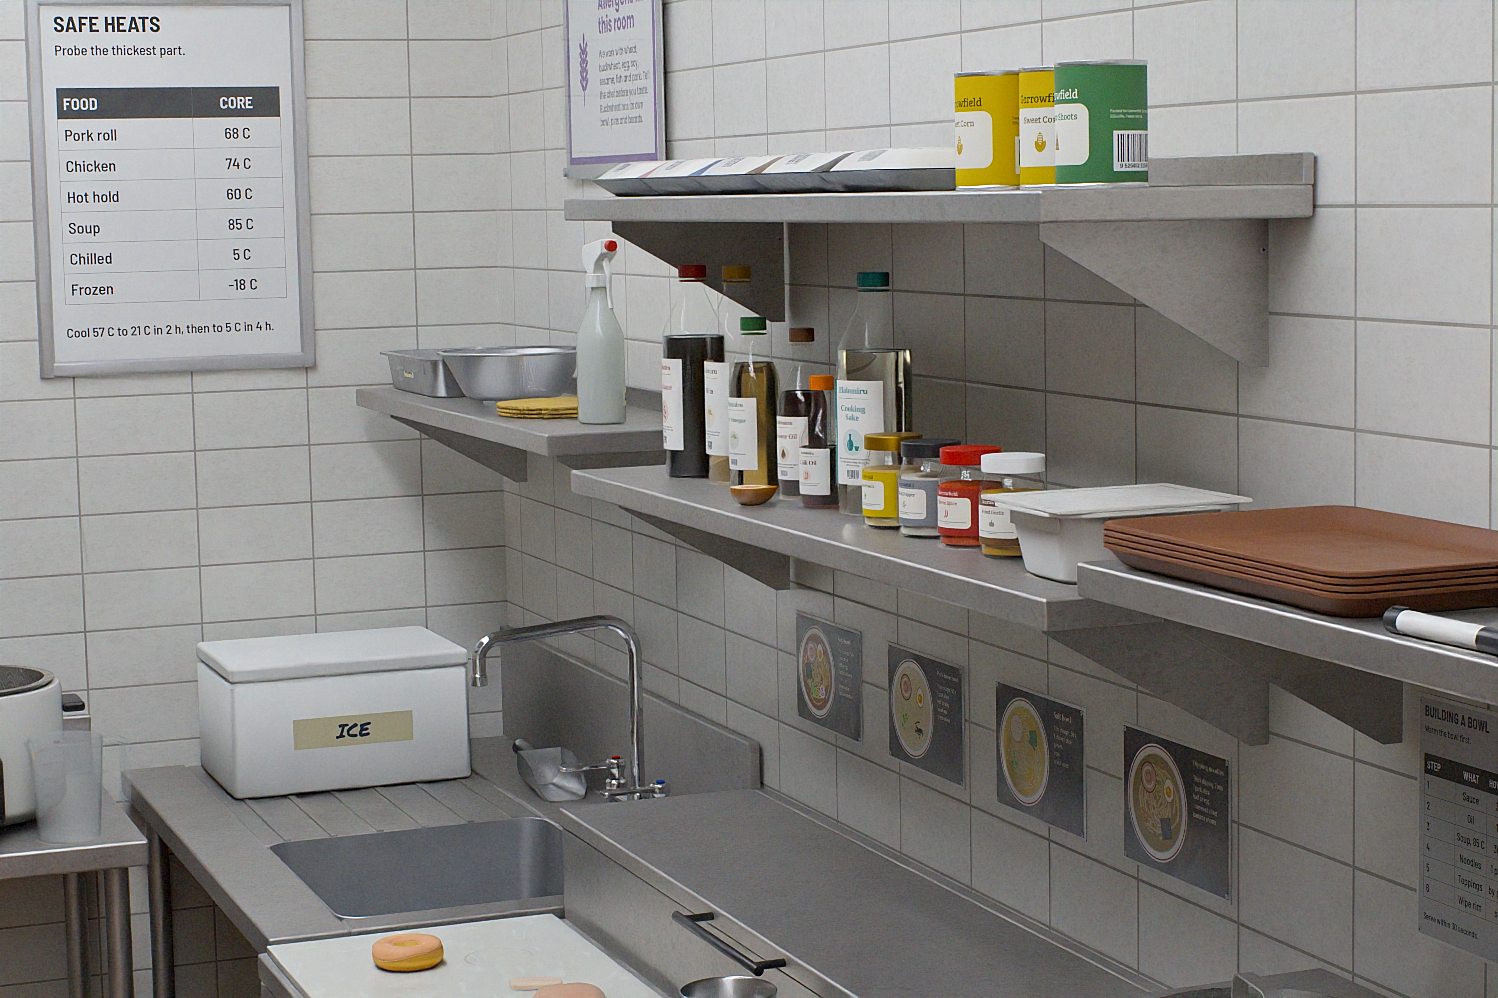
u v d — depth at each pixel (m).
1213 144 2.726
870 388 3.112
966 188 2.749
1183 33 2.766
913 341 3.396
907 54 3.364
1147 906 2.936
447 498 5.023
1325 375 2.568
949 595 2.677
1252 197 2.536
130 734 4.855
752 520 3.147
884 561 2.813
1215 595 2.224
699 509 3.301
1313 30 2.553
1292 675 2.431
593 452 3.871
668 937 3.431
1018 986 2.912
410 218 4.952
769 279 3.747
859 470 3.128
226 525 4.882
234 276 4.843
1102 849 3.021
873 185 2.887
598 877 3.677
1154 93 2.826
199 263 4.819
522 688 4.944
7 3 4.667
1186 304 2.611
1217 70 2.711
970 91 2.734
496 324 5.027
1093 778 3.031
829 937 3.119
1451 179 2.372
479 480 5.042
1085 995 2.874
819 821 3.704
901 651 3.475
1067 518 2.552
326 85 4.876
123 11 4.733
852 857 3.491
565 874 3.812
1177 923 2.879
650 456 3.985
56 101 4.707
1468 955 2.409
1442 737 2.426
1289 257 2.612
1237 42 2.674
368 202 4.922
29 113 4.690
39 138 4.695
